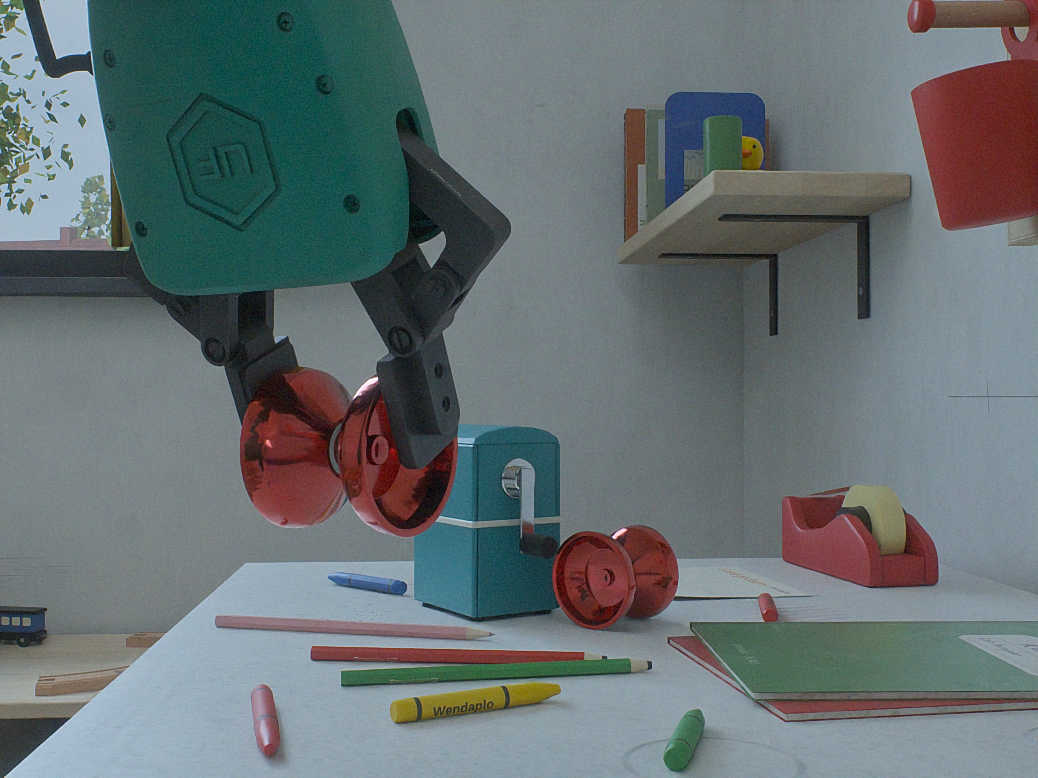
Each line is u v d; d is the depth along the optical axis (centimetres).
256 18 33.8
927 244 107.1
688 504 169.0
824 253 135.0
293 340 165.3
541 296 167.8
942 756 45.6
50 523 162.7
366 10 34.6
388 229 35.1
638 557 72.7
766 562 100.1
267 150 35.3
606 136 168.7
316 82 33.9
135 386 163.7
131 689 56.2
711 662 60.2
